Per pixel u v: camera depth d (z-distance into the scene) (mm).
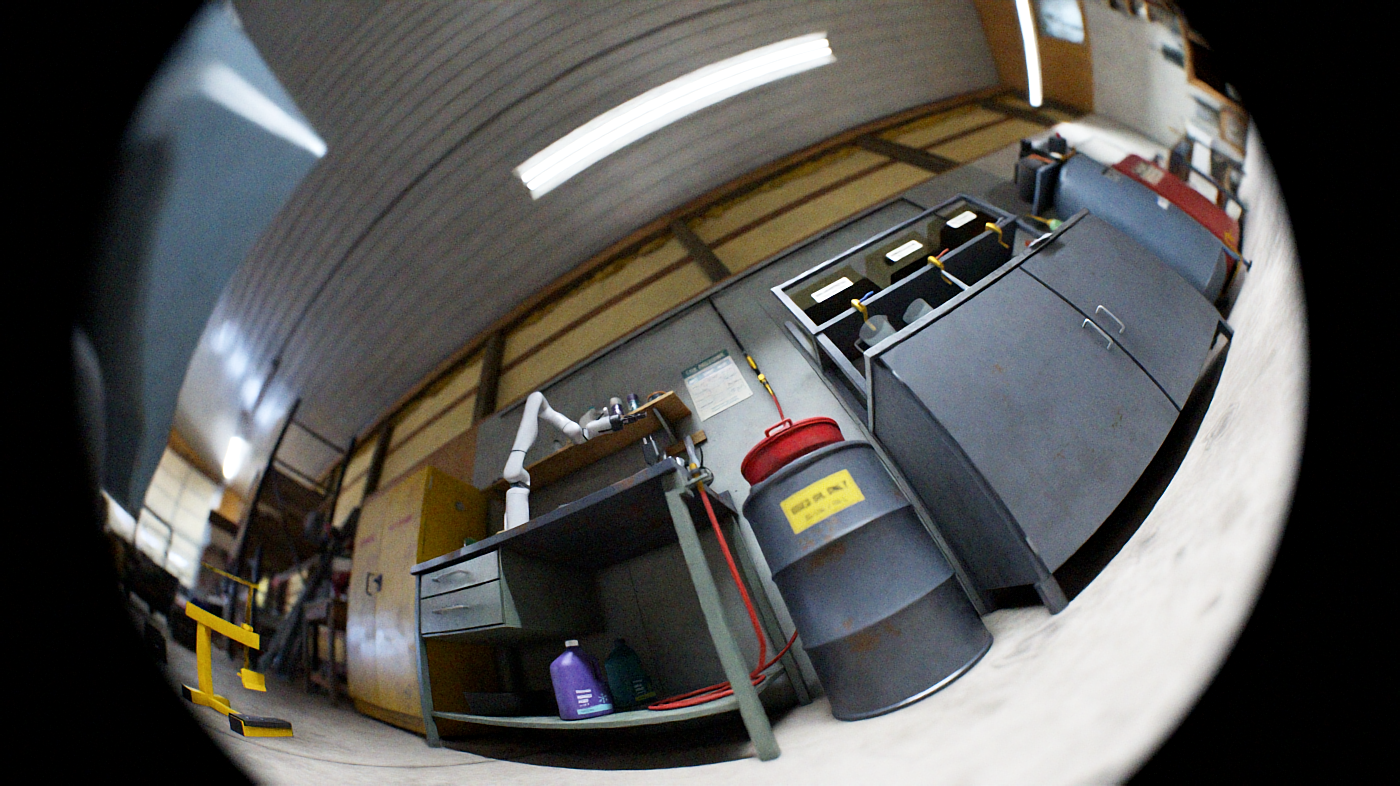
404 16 1685
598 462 1960
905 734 316
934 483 939
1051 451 579
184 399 2601
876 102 3290
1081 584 397
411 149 2641
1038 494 546
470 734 840
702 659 1096
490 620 918
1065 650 233
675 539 1457
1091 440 525
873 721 444
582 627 1190
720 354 2084
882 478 889
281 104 136
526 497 1314
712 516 921
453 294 3654
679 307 2539
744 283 2406
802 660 963
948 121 3142
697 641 1154
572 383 2520
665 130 3215
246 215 177
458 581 1075
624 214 3648
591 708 722
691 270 3070
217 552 2728
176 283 95
